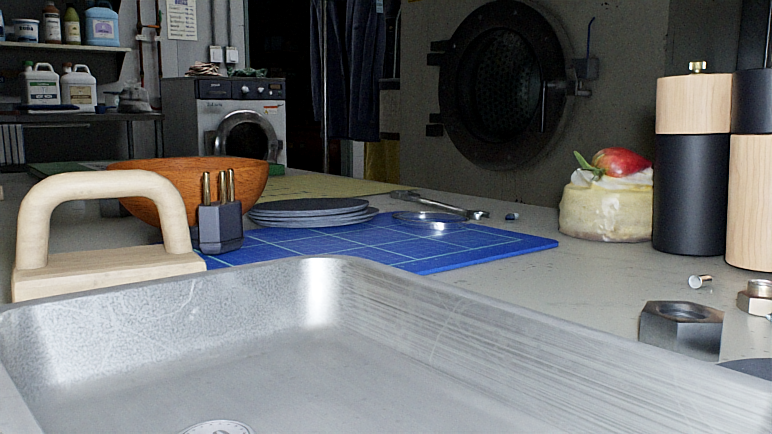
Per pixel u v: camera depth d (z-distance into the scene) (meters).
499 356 0.215
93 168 0.866
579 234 0.498
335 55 3.070
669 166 0.439
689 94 0.424
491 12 1.999
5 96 3.820
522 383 0.207
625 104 1.745
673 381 0.171
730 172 0.405
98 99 4.139
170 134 4.235
